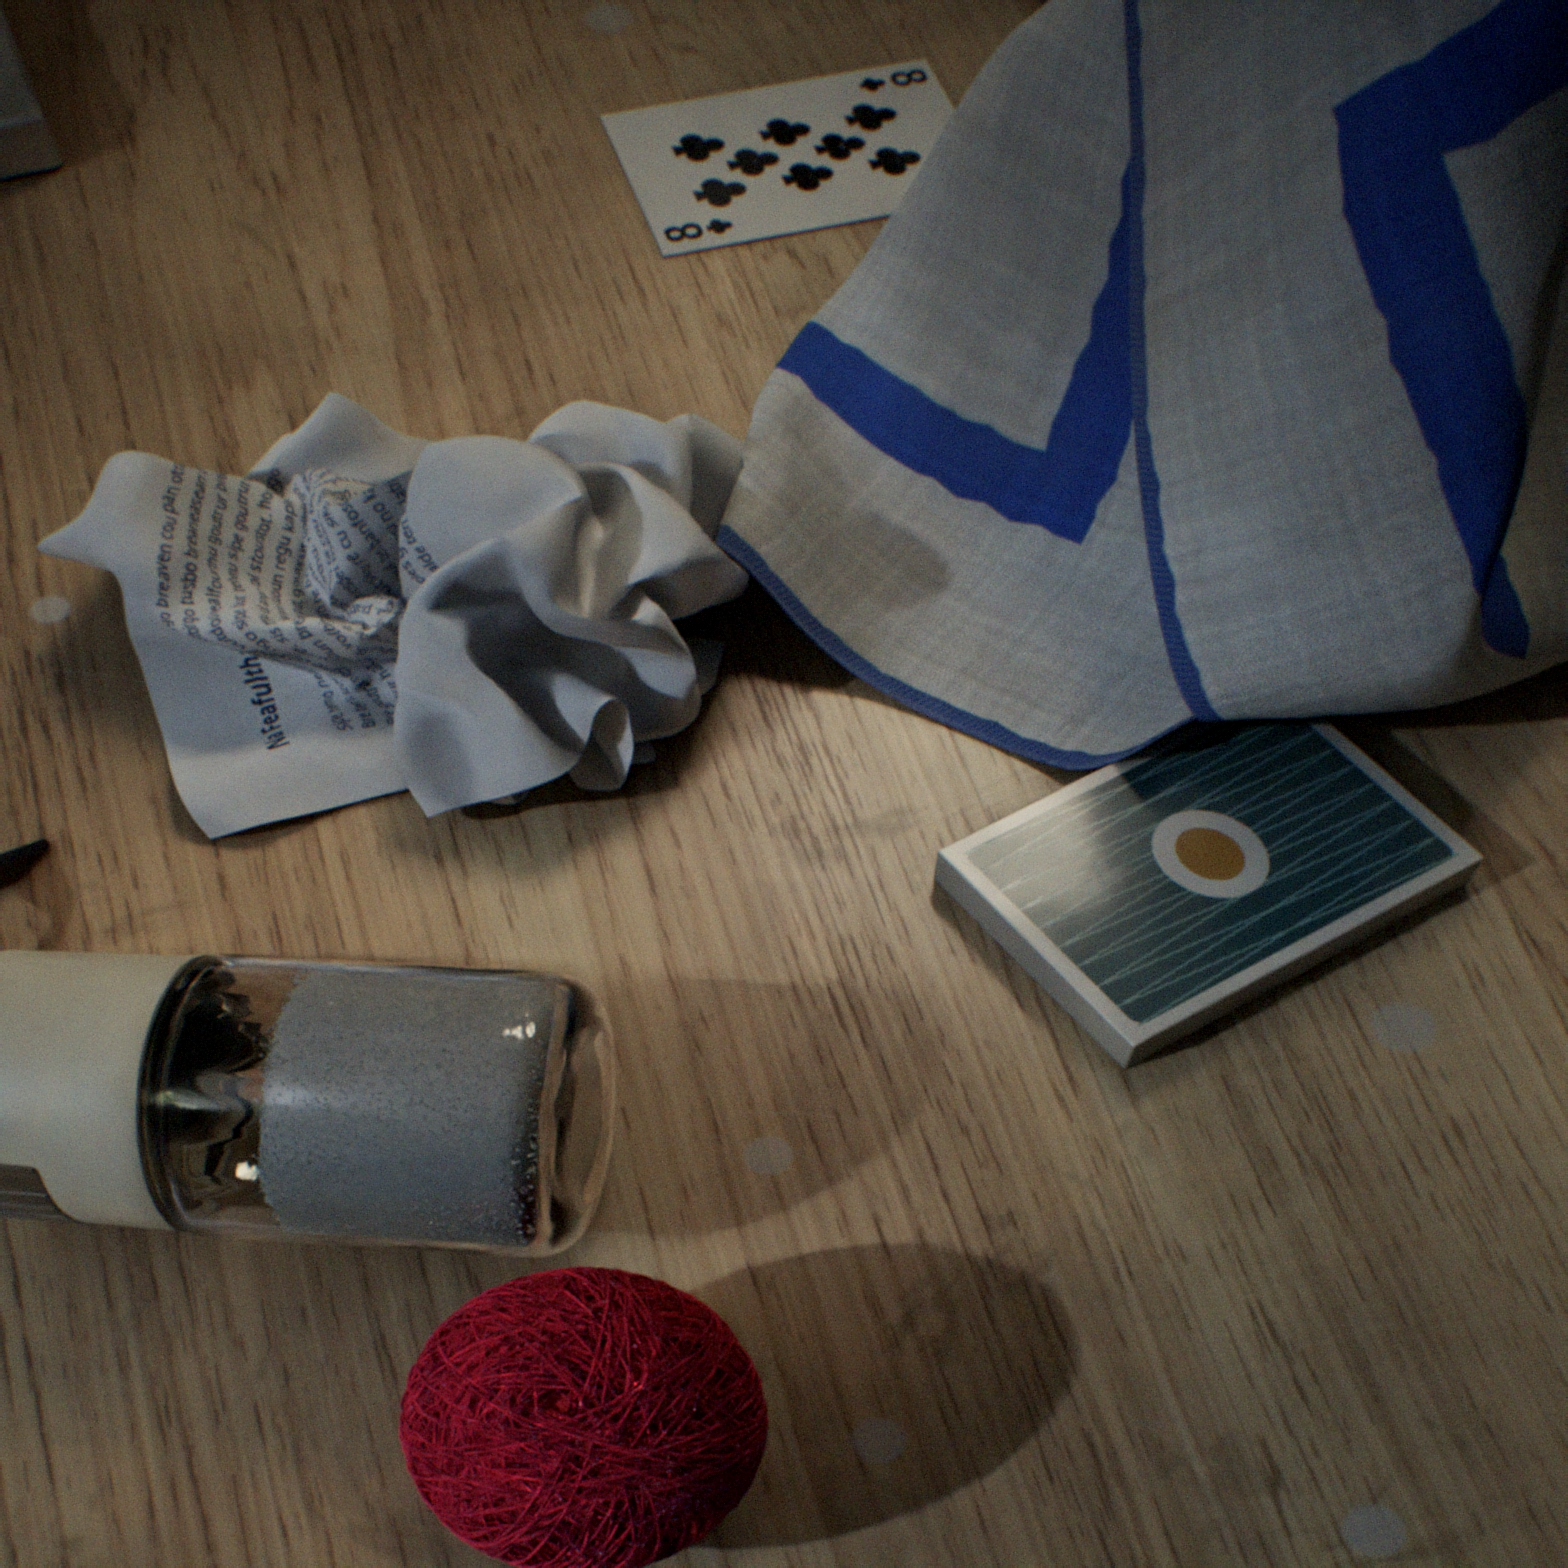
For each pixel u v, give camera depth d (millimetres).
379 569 420
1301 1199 379
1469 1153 383
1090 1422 360
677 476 414
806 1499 355
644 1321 312
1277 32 330
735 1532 352
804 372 449
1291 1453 357
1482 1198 379
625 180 507
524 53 529
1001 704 431
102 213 503
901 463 447
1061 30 387
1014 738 426
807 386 448
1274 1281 372
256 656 437
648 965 404
